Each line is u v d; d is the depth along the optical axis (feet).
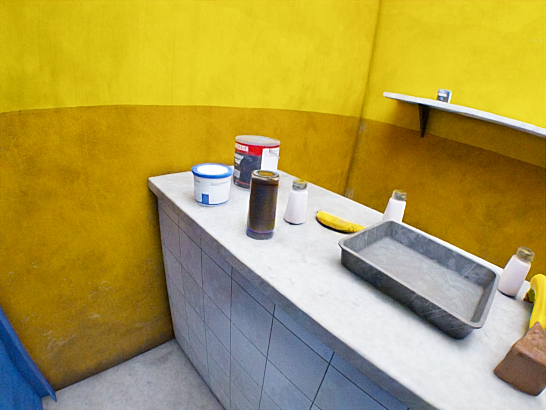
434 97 4.313
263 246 1.838
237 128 3.452
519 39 3.001
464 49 3.689
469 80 3.788
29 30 1.481
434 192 4.736
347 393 1.365
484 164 3.956
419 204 5.010
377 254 1.892
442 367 1.036
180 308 3.310
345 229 2.127
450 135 4.279
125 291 3.133
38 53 1.615
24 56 1.543
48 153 1.999
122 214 2.772
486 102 3.685
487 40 3.370
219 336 2.532
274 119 3.845
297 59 3.675
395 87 4.799
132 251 3.024
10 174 1.800
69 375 2.846
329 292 1.475
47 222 2.190
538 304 1.154
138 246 3.061
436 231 4.855
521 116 3.330
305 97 4.113
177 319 3.581
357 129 5.609
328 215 2.187
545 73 2.874
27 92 1.678
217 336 2.573
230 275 2.035
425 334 1.225
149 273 3.313
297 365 1.659
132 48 2.170
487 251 4.180
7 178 1.789
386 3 4.395
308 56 3.797
